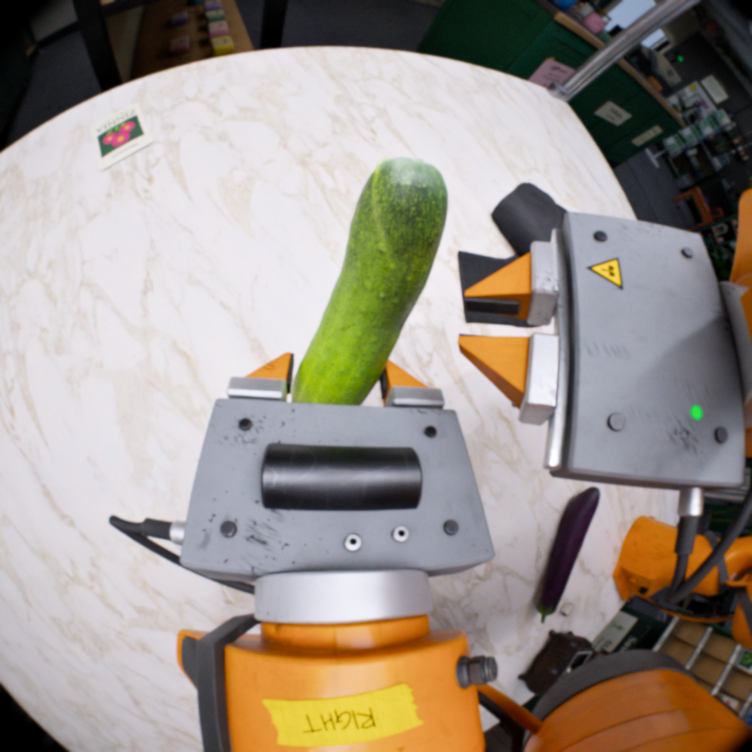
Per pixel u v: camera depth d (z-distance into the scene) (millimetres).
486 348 117
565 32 568
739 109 1481
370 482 107
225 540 89
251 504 101
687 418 74
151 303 242
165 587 218
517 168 428
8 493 155
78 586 177
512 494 362
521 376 106
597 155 567
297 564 90
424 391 163
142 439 231
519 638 356
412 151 357
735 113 1603
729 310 75
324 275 304
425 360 334
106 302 224
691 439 71
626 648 680
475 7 688
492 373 117
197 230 261
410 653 59
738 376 68
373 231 107
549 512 384
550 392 97
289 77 305
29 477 172
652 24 202
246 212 280
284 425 127
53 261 196
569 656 316
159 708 174
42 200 183
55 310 199
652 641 633
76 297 210
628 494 465
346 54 341
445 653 63
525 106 481
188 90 253
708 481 64
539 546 374
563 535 364
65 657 138
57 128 176
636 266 98
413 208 98
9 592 123
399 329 145
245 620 79
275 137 294
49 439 189
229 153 274
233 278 272
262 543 92
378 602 75
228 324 268
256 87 288
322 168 312
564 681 92
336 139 321
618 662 80
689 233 92
